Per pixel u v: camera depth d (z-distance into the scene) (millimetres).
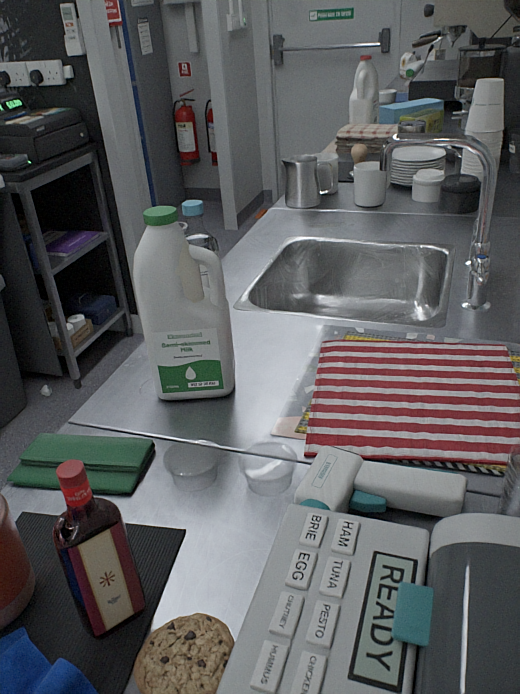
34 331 2380
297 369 859
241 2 3662
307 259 1319
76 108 2329
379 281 1293
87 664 491
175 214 708
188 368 777
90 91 2311
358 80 2108
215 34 3431
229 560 576
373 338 910
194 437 741
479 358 835
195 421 769
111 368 2603
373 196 1447
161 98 4170
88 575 466
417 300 1281
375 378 810
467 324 937
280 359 885
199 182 4612
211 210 4445
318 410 757
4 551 496
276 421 755
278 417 762
